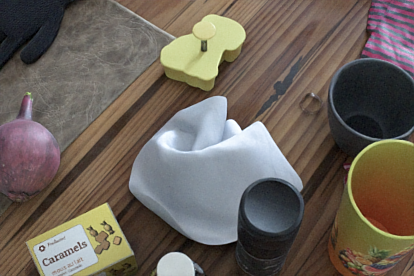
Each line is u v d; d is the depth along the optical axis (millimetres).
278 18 679
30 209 568
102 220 513
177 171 523
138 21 677
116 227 509
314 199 571
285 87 633
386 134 596
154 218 563
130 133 608
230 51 631
